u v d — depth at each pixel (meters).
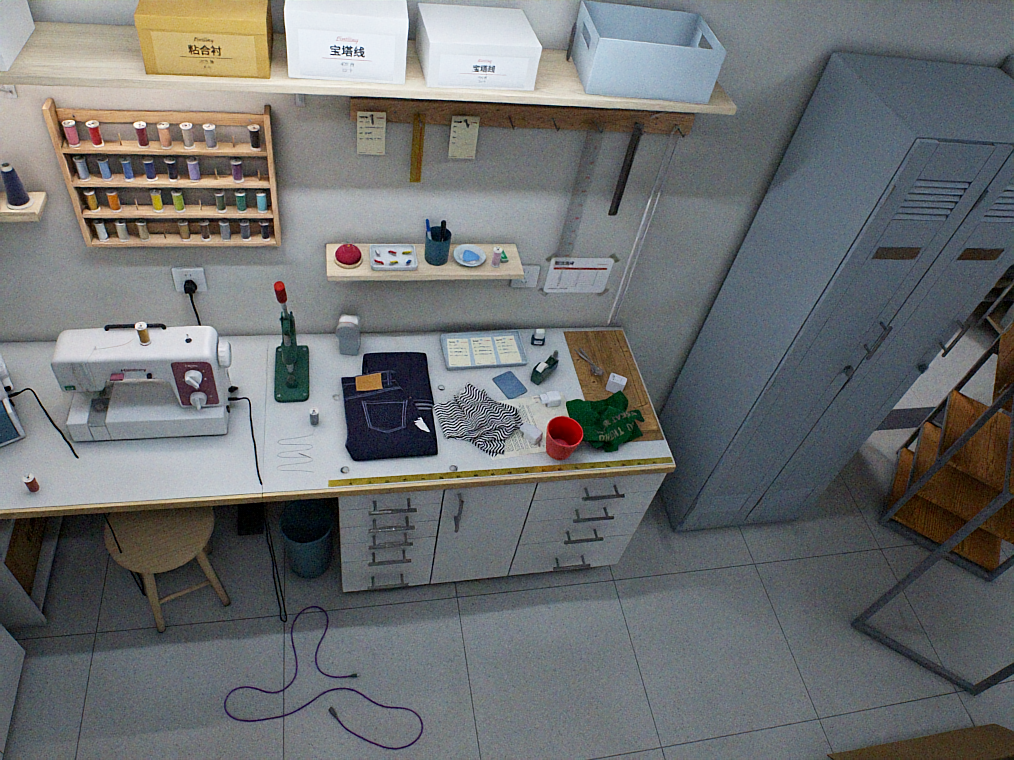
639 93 1.685
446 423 2.204
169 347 1.872
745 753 2.434
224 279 2.147
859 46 1.944
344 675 2.412
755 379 2.354
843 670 2.683
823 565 2.976
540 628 2.623
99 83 1.427
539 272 2.356
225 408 2.049
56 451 1.951
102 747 2.158
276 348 2.293
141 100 1.708
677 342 2.749
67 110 1.682
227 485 1.965
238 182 1.870
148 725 2.219
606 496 2.261
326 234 2.095
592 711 2.455
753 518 2.973
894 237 1.875
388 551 2.353
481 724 2.375
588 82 1.649
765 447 2.559
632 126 1.991
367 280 2.251
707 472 2.683
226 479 1.977
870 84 1.816
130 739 2.185
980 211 1.859
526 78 1.615
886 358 2.284
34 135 1.719
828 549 3.032
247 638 2.442
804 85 2.007
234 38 1.432
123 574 2.519
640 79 1.659
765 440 2.523
